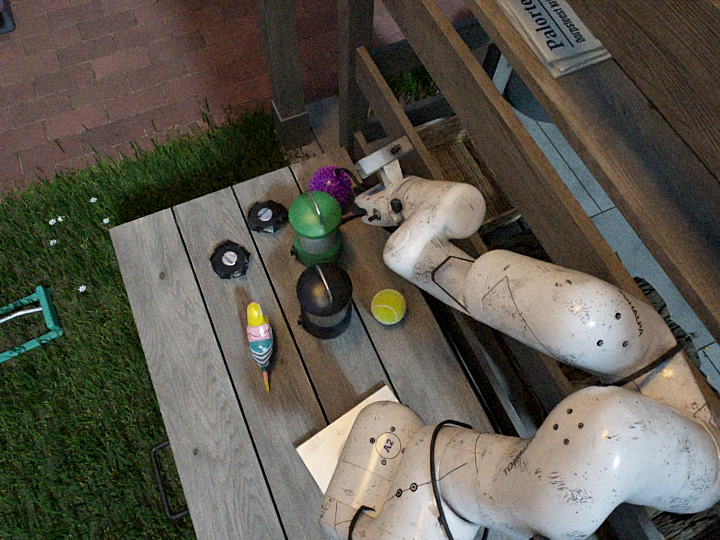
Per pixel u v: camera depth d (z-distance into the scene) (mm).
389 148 793
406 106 1516
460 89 815
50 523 1319
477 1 725
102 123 1835
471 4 738
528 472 400
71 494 1347
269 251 1061
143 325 993
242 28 2032
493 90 753
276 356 973
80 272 1601
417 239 662
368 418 623
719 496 414
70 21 2034
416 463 520
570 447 370
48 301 1511
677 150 625
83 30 2015
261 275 1039
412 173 1149
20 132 1813
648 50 472
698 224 584
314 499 874
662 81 470
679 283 568
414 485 506
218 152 1792
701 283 555
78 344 1504
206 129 1818
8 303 1557
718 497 414
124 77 1921
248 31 2026
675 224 584
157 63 1953
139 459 1384
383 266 1051
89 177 1742
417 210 697
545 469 384
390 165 795
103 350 1481
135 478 1320
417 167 1108
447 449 506
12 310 1521
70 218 1673
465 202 675
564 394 874
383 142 1818
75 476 1365
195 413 928
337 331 955
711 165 455
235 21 2047
